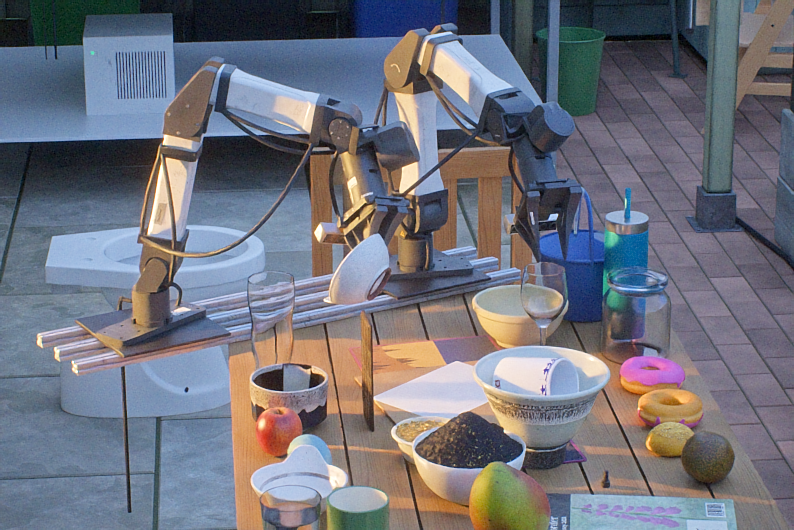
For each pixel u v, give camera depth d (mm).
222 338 3652
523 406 3096
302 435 3153
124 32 6927
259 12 8143
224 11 8129
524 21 7980
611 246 3622
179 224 3576
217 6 8119
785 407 5266
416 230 3841
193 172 3558
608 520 3006
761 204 6792
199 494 4813
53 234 6538
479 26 8796
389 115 6936
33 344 5677
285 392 3249
